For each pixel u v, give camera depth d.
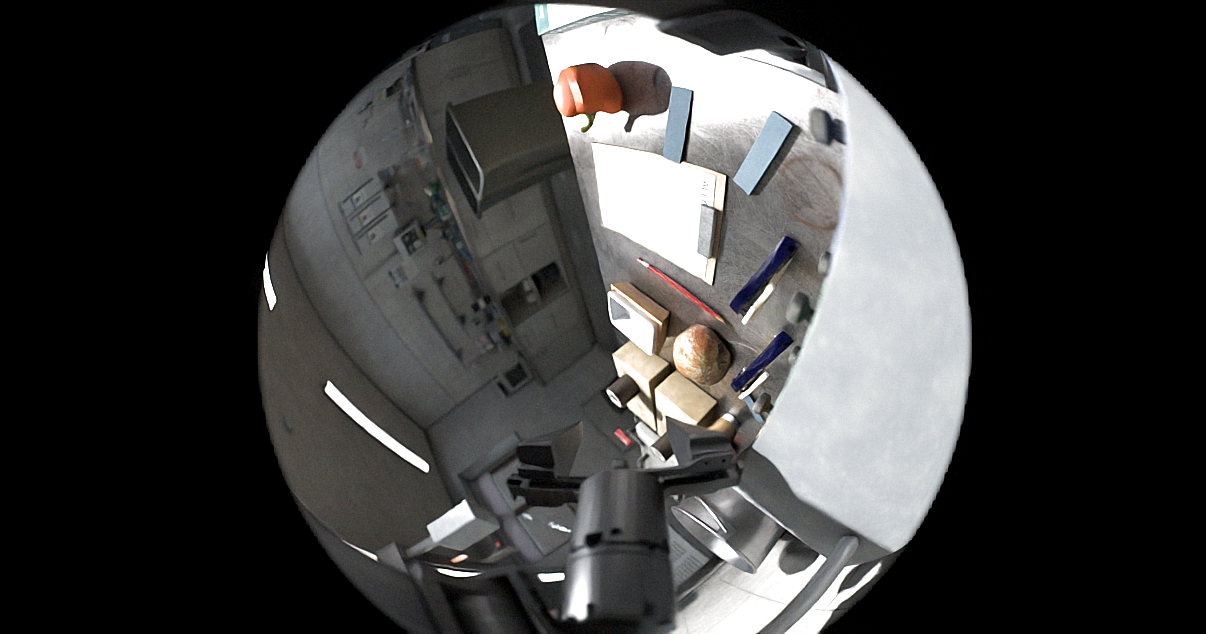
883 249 0.052
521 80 1.494
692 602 0.733
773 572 0.430
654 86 0.221
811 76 0.087
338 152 0.975
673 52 0.166
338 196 1.291
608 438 2.852
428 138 1.322
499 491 2.844
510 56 1.257
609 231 0.490
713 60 0.149
